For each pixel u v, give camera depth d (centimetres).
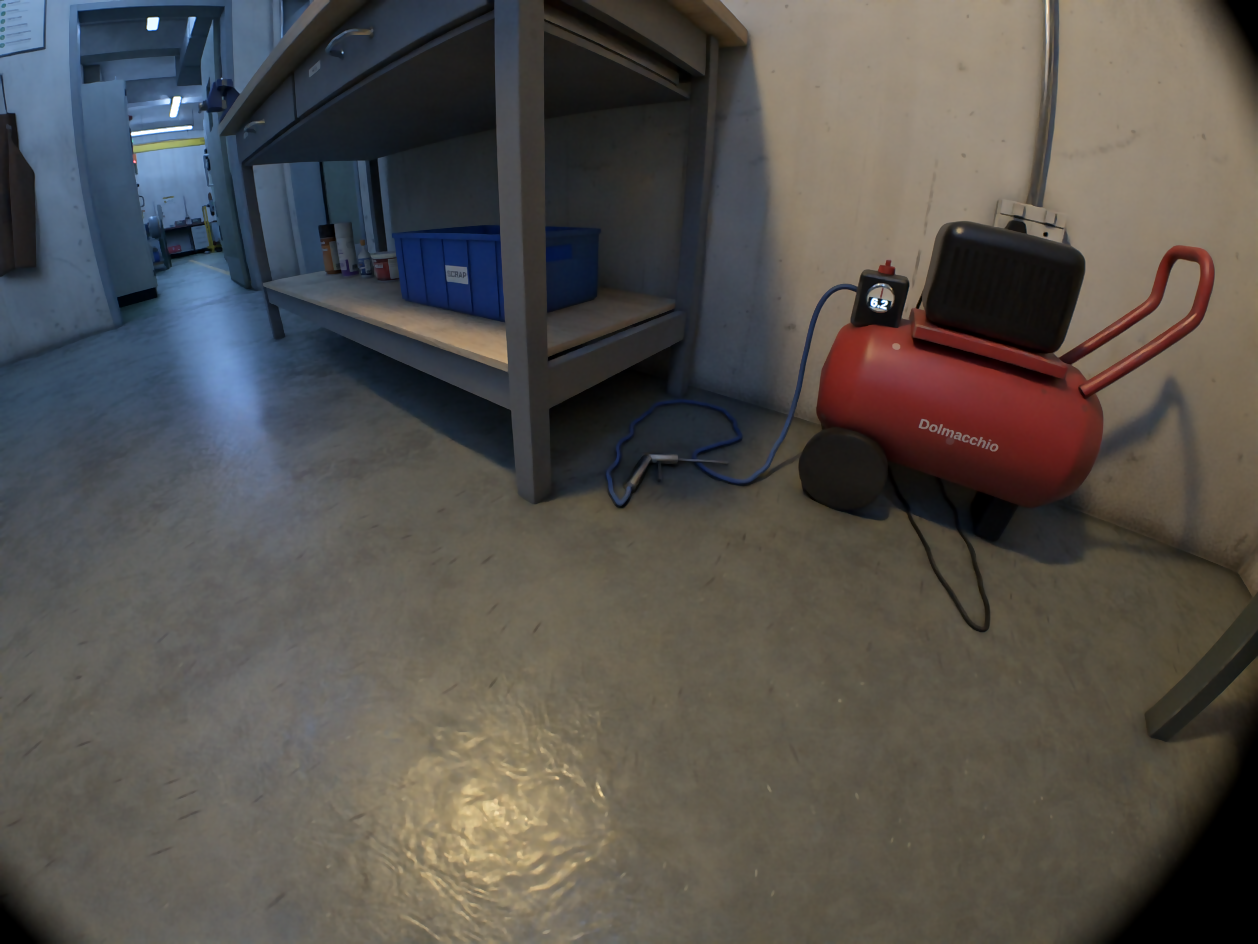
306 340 154.2
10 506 53.6
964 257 46.2
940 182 61.8
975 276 46.1
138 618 41.2
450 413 98.7
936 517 63.0
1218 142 21.7
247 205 131.9
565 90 75.4
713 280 100.0
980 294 46.3
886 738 32.6
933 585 49.9
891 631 44.4
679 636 46.9
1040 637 38.1
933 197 63.7
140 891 14.7
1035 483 44.7
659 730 36.7
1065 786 20.8
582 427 93.2
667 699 39.8
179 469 73.4
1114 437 51.3
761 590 52.5
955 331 51.3
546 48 52.5
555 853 26.4
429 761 33.2
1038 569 48.5
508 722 37.5
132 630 39.3
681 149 92.5
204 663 38.2
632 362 83.4
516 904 22.4
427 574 55.1
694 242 90.3
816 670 41.2
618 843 27.2
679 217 99.5
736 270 95.4
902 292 56.1
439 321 82.3
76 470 68.8
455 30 45.7
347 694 38.5
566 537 62.4
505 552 59.4
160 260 603.3
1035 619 40.8
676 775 32.5
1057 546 51.9
